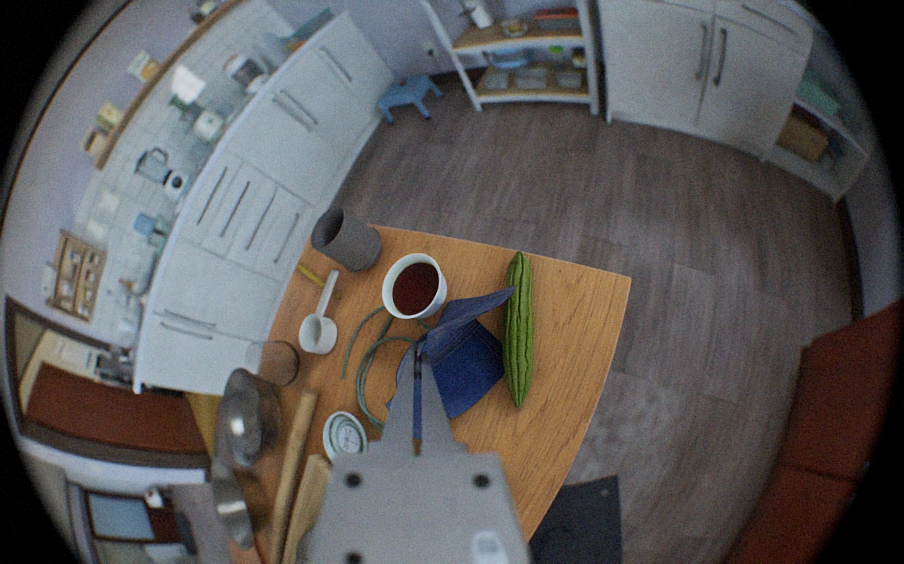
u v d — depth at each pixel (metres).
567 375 0.291
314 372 0.457
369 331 0.431
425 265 0.369
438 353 0.315
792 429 0.315
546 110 1.205
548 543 0.559
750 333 0.553
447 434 0.121
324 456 0.392
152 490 1.755
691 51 0.454
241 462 0.384
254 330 1.367
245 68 0.982
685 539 0.414
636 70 0.681
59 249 0.405
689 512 0.458
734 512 0.352
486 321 0.355
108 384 1.166
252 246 1.257
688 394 0.619
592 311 0.301
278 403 0.478
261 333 1.412
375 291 0.451
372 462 0.087
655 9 0.396
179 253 0.904
